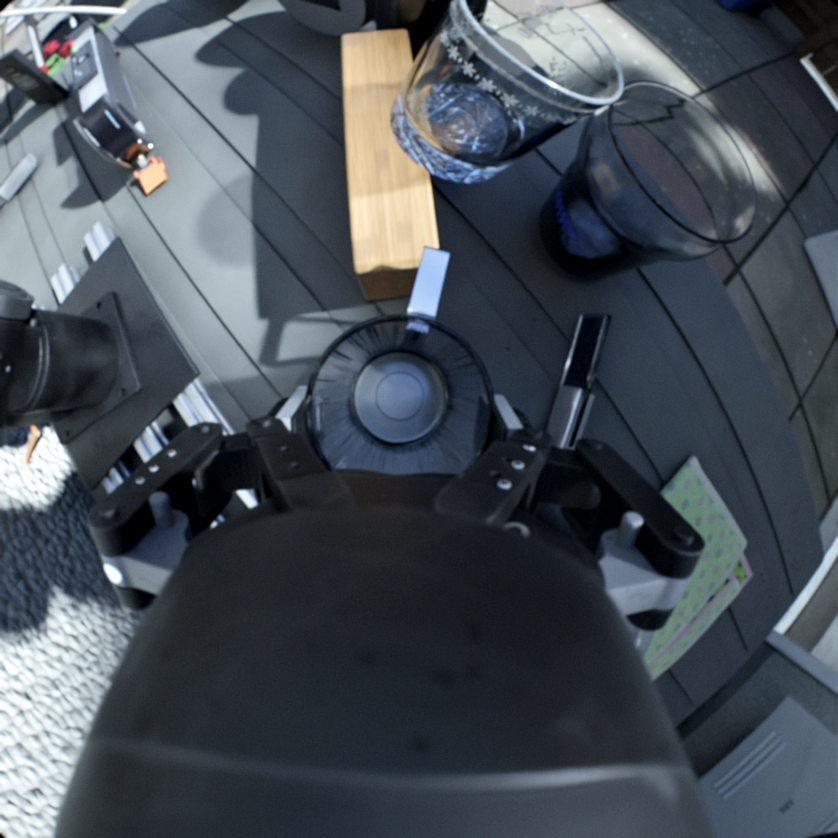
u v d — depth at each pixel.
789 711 0.491
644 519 0.087
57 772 0.099
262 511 0.085
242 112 0.258
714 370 0.298
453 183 0.274
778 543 0.322
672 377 0.296
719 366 0.298
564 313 0.287
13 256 0.250
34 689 0.133
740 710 0.748
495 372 0.288
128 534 0.073
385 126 0.194
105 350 0.223
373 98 0.192
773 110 0.823
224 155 0.264
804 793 0.268
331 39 0.254
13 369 0.142
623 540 0.088
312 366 0.281
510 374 0.289
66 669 0.171
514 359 0.288
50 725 0.124
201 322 0.276
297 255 0.276
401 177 0.198
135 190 0.258
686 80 0.805
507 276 0.286
